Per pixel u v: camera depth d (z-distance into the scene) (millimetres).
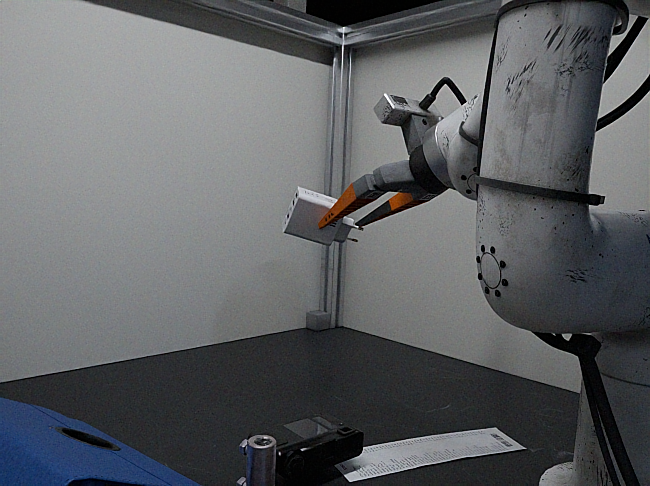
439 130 558
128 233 888
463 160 489
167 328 953
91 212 843
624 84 775
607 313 311
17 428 447
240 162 1027
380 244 1123
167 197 930
